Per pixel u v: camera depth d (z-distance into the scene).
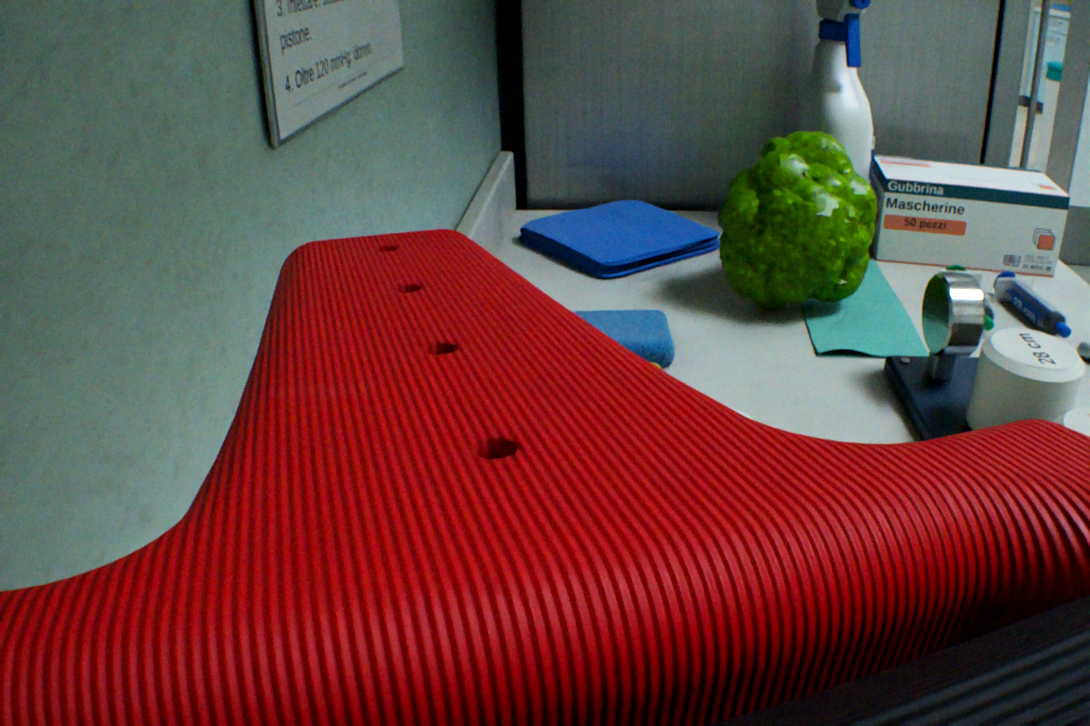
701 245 0.829
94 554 0.208
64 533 0.195
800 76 0.896
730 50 0.888
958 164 0.829
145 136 0.230
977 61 0.867
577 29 0.889
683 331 0.677
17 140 0.172
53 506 0.191
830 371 0.613
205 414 0.276
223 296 0.289
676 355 0.640
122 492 0.224
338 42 0.383
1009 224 0.763
